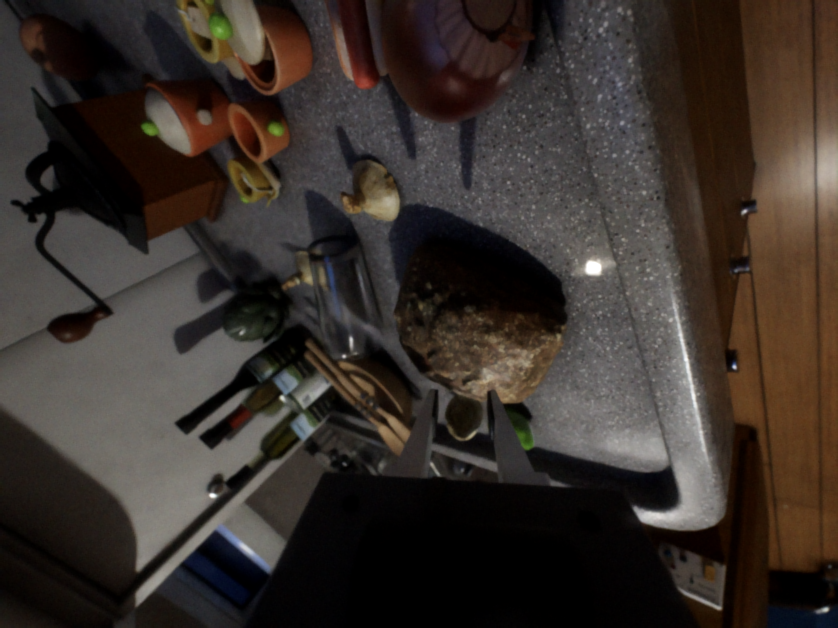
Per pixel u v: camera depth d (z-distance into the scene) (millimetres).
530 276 292
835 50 645
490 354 274
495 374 284
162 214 509
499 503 121
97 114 437
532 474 146
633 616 87
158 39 409
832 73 663
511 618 79
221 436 580
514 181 250
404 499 125
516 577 84
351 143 323
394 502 124
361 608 84
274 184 418
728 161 464
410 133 278
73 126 421
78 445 618
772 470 1248
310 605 93
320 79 300
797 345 967
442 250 312
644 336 230
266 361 695
